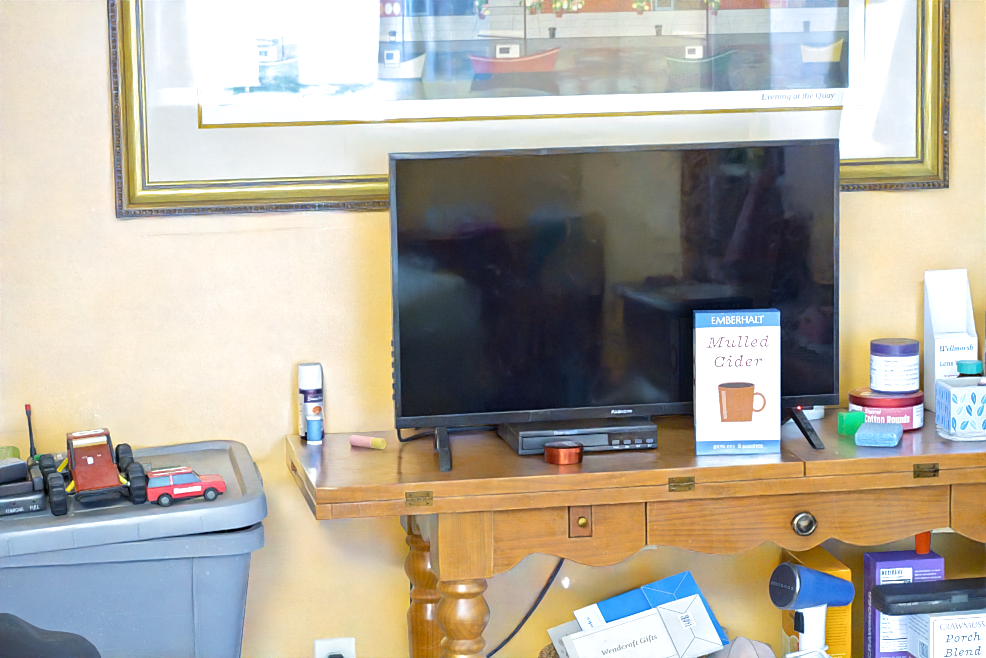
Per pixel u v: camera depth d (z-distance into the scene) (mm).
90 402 4228
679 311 4078
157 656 3883
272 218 4239
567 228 4021
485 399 4033
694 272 4074
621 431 4075
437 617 3951
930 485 4016
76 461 3879
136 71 4140
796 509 4006
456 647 3943
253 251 4241
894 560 4271
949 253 4458
